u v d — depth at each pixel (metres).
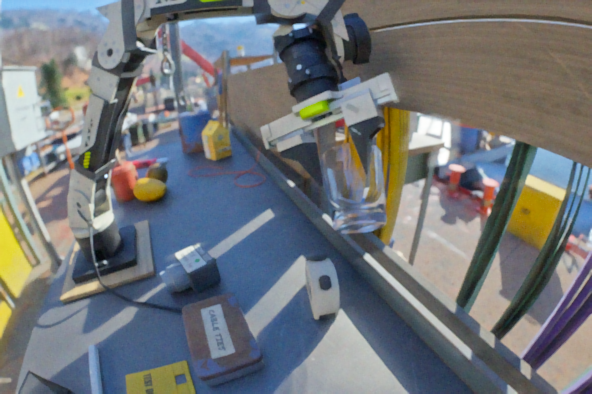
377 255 0.538
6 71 0.671
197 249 0.384
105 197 0.377
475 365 0.179
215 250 0.453
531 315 0.910
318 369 0.241
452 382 0.196
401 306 0.293
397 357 0.244
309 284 0.316
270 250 0.451
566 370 0.533
